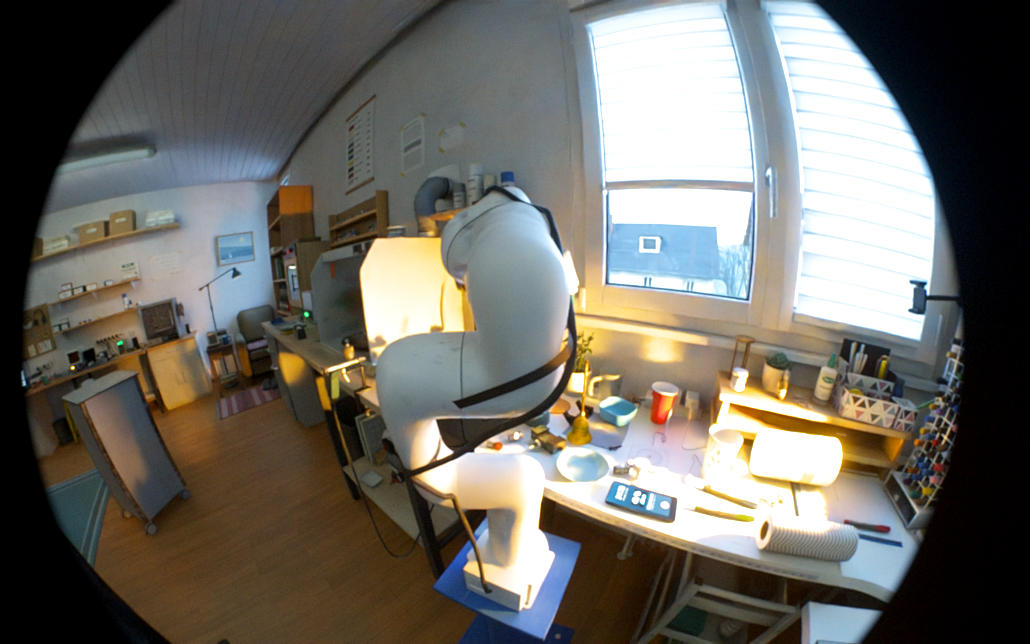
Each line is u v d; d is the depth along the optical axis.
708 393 0.761
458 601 0.387
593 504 0.504
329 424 1.221
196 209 2.277
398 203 1.450
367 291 0.899
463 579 0.431
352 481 1.351
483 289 0.186
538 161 0.913
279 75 1.085
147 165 1.248
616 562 0.995
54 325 0.899
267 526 1.098
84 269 1.208
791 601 0.528
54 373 0.949
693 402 0.720
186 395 2.213
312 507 1.289
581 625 0.747
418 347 0.237
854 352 0.384
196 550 0.806
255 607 0.670
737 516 0.386
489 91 0.927
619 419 0.733
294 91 1.318
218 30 0.512
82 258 1.158
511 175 0.917
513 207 0.268
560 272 0.184
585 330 0.990
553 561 0.461
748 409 0.641
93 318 1.401
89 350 1.322
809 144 0.359
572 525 1.231
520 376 0.212
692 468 0.554
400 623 0.765
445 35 0.941
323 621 0.709
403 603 0.850
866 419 0.325
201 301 2.598
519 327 0.189
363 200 1.672
